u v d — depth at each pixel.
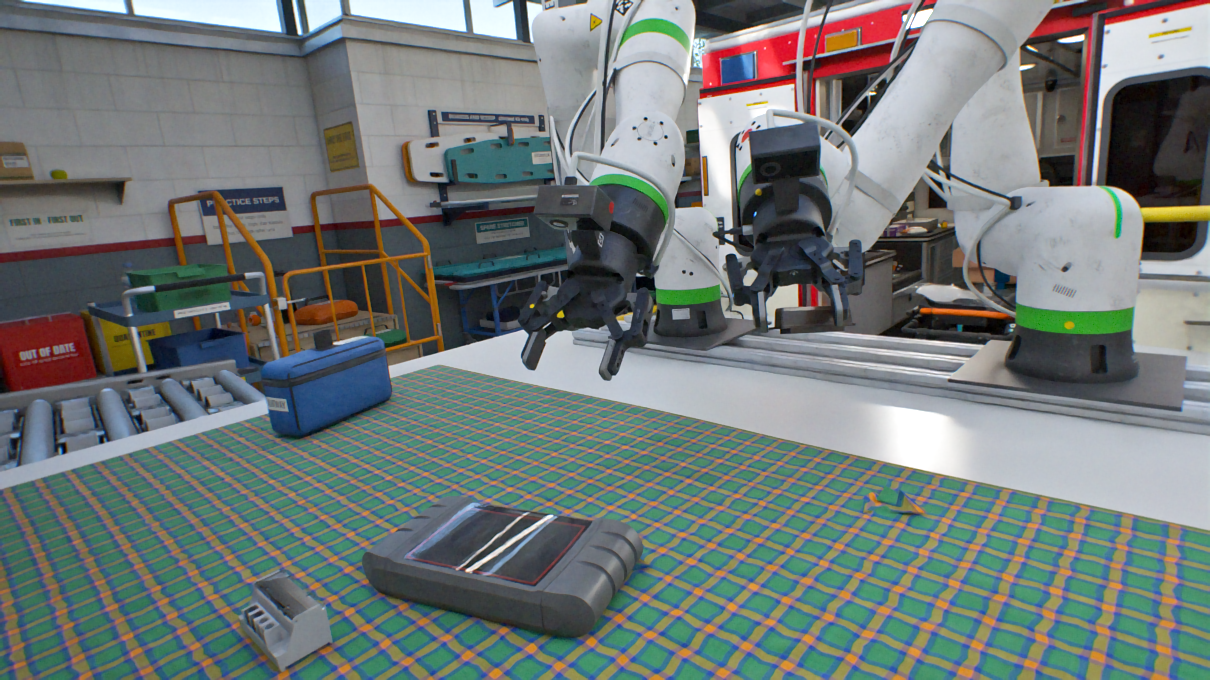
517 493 0.732
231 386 2.000
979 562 0.537
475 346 1.510
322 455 0.897
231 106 4.649
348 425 1.016
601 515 0.667
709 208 3.590
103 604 0.580
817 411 0.915
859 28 2.995
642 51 0.991
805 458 0.763
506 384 1.172
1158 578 0.499
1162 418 0.766
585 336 1.416
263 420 1.076
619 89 0.998
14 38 3.777
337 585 0.579
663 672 0.444
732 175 3.470
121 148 4.196
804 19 0.824
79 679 0.484
